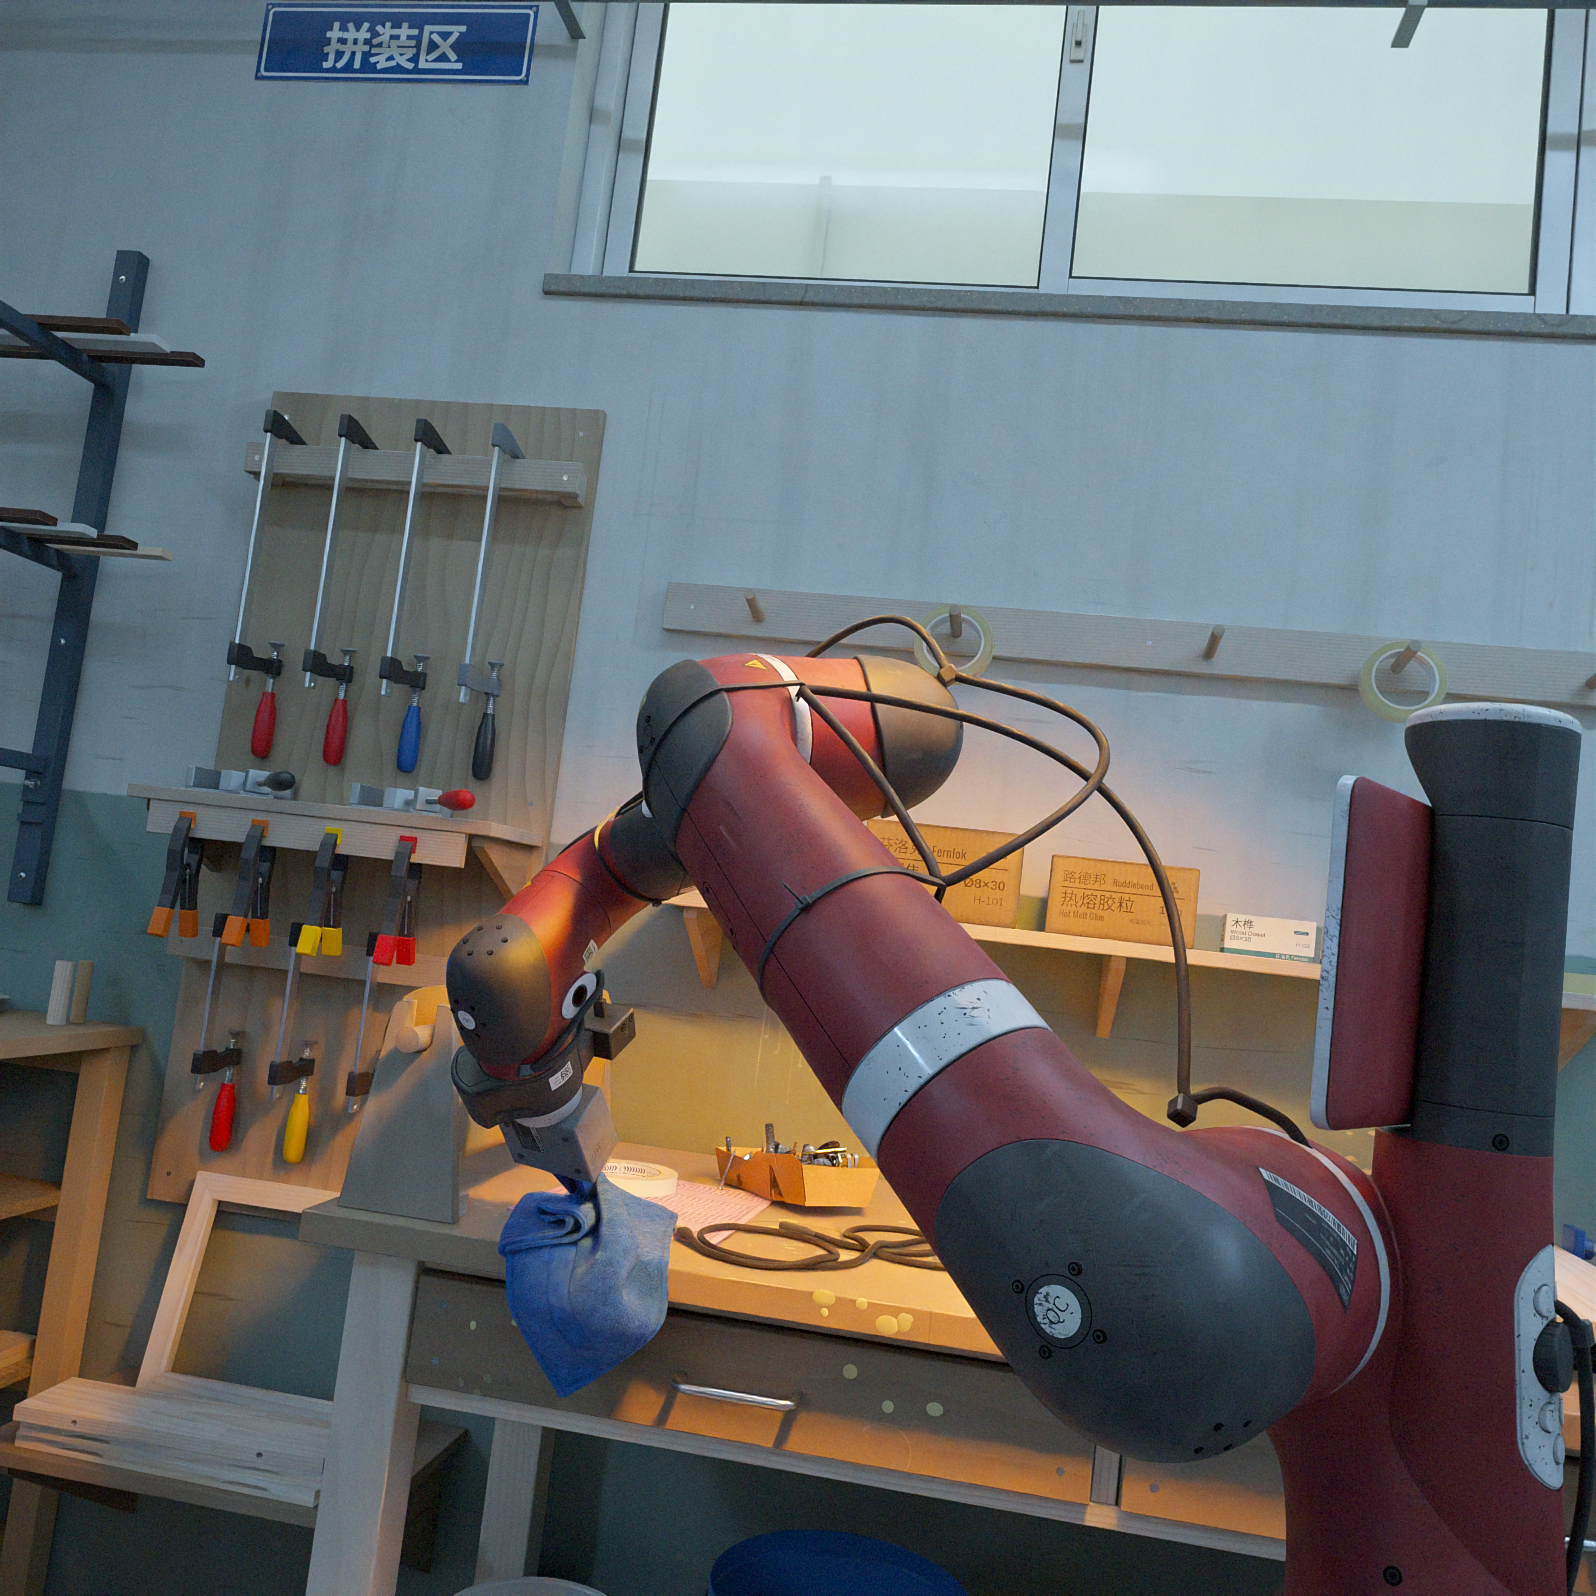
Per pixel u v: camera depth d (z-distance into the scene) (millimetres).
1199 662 1848
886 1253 1371
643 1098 1917
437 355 2089
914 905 680
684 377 2025
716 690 783
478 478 1980
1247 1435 565
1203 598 1876
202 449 2131
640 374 2036
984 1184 587
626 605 1999
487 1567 1764
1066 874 1707
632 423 2029
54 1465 1652
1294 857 1821
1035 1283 565
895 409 1971
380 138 2144
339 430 1942
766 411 2000
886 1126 626
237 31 2204
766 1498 1833
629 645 1992
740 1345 1273
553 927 1140
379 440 2068
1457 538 1834
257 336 2138
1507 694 1784
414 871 1803
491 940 1110
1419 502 1847
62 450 2168
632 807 1143
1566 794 673
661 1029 1923
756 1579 1489
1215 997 1817
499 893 1962
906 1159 616
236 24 2206
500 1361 1305
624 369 2040
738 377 2012
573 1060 1191
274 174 2165
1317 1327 586
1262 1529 1190
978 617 1854
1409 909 664
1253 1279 560
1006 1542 1782
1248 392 1897
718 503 1995
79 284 2197
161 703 2094
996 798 1889
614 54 2199
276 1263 1970
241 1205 1969
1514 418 1840
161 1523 1954
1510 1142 650
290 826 1812
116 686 2109
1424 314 1861
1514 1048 655
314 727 2033
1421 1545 632
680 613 1965
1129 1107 622
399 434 2064
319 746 2028
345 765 2019
